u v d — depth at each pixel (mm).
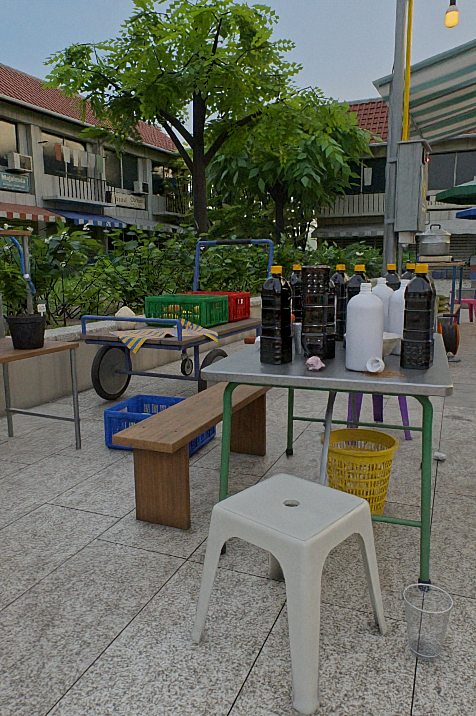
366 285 1291
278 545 974
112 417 2258
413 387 1177
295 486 1177
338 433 1774
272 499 1113
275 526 996
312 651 949
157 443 1470
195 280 3762
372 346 1285
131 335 2693
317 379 1245
